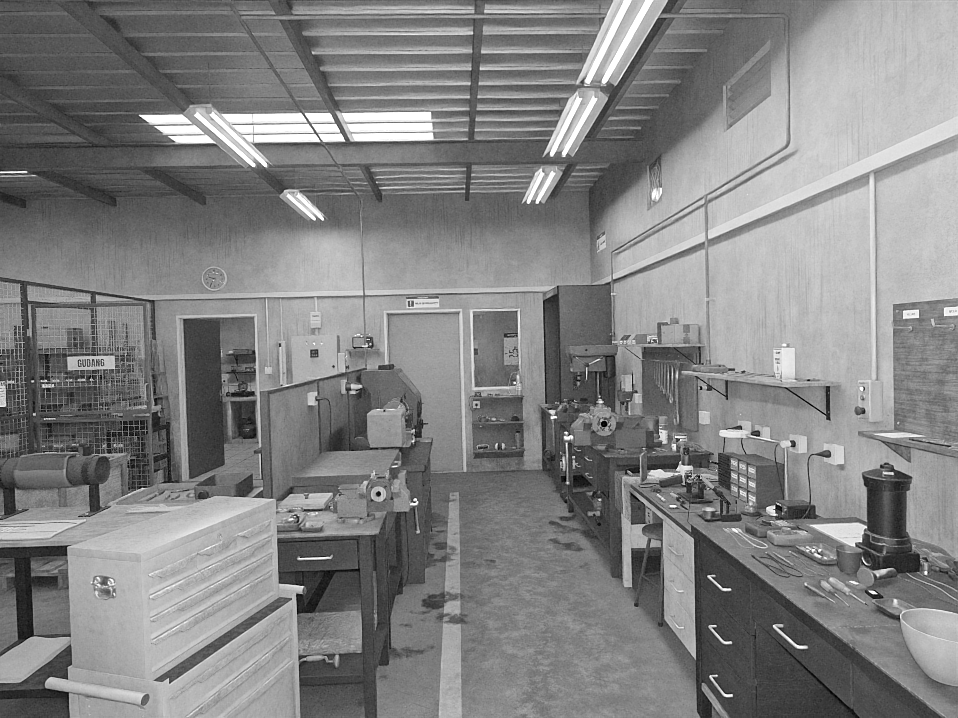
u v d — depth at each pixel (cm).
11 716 280.3
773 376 330.5
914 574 205.4
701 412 433.6
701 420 434.0
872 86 255.7
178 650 179.7
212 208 776.3
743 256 373.9
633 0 288.5
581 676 301.6
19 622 312.6
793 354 302.5
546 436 800.1
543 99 499.0
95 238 771.4
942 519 224.6
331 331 785.8
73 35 377.7
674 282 492.9
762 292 351.9
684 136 463.5
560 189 742.5
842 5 273.7
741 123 371.9
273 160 552.0
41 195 756.6
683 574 300.4
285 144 551.6
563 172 697.1
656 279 536.8
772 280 340.5
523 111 523.7
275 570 223.2
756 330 360.2
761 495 314.2
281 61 421.7
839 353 282.5
